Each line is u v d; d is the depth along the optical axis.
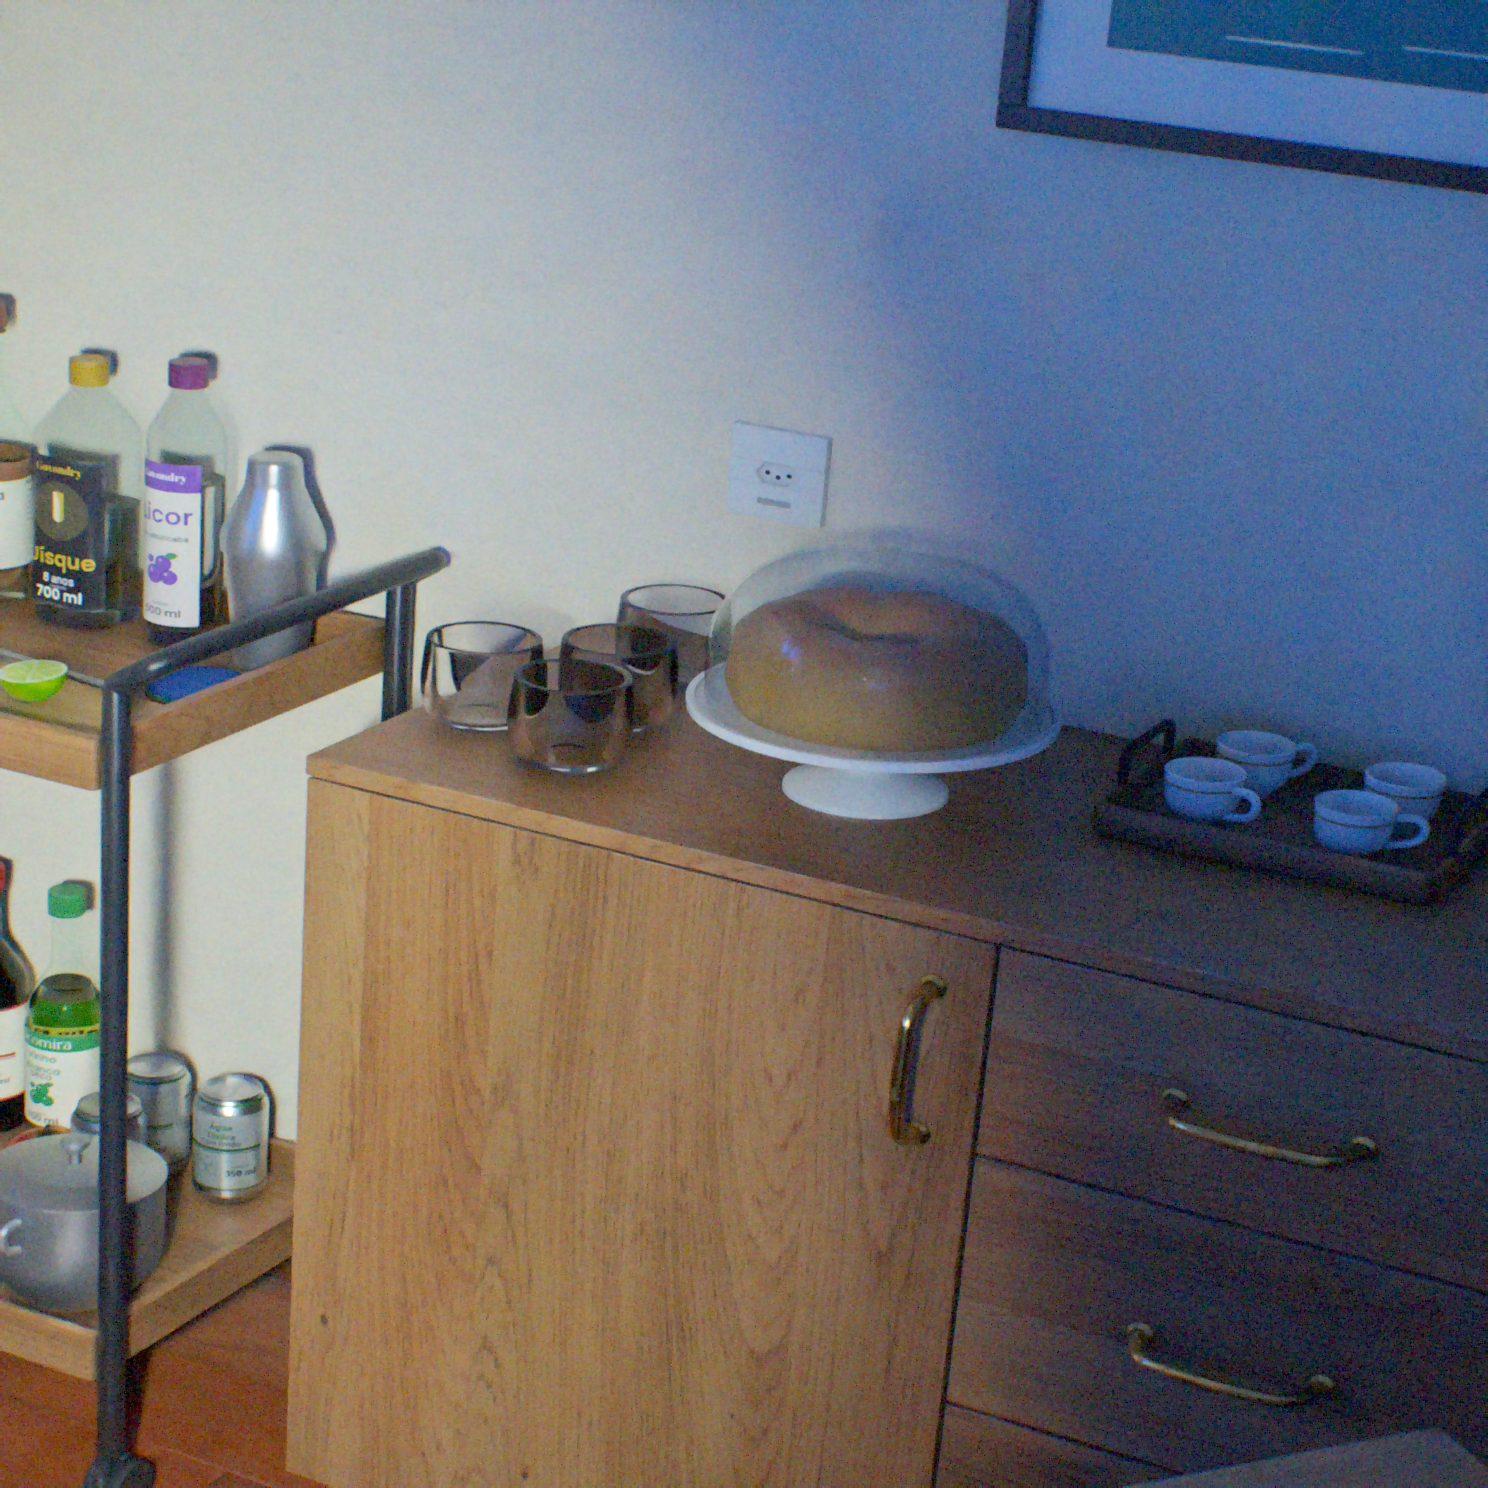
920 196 2.635
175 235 2.977
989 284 2.631
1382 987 2.246
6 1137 3.259
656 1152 2.514
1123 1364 2.382
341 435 2.963
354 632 2.929
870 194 2.654
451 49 2.787
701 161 2.714
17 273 3.072
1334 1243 2.273
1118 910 2.348
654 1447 2.606
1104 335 2.601
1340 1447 1.748
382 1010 2.593
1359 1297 2.277
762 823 2.468
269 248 2.935
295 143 2.888
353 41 2.829
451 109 2.806
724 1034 2.451
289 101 2.877
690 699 2.500
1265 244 2.518
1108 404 2.617
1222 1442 2.365
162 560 2.927
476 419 2.892
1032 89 2.546
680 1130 2.497
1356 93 2.433
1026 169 2.587
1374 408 2.519
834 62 2.632
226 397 3.007
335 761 2.540
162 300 3.006
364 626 2.963
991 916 2.324
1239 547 2.605
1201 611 2.637
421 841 2.524
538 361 2.845
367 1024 2.605
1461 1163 2.210
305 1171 2.683
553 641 2.928
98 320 3.046
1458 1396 2.266
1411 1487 1.716
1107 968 2.287
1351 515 2.554
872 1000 2.383
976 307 2.643
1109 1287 2.367
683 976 2.452
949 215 2.629
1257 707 2.640
